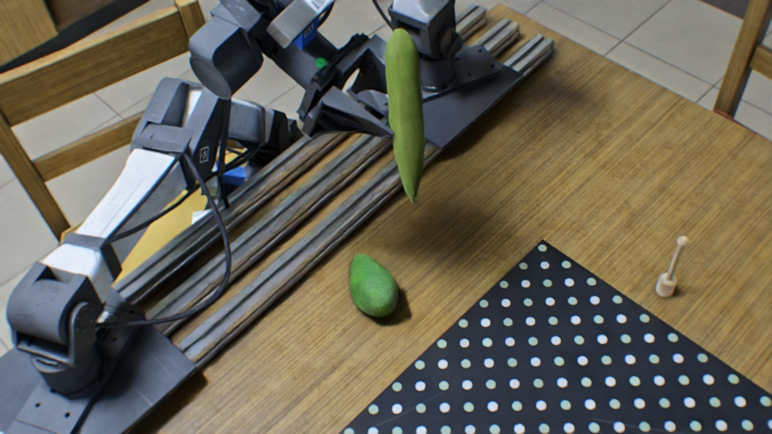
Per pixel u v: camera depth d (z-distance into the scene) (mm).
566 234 1078
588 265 1044
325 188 1123
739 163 1135
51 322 841
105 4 2588
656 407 915
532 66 1277
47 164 1422
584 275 1034
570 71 1280
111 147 1474
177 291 1027
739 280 1014
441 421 922
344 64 813
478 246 1075
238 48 810
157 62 1409
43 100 1335
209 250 1103
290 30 755
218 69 798
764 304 990
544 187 1132
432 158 1173
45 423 907
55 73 1315
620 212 1095
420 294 1034
